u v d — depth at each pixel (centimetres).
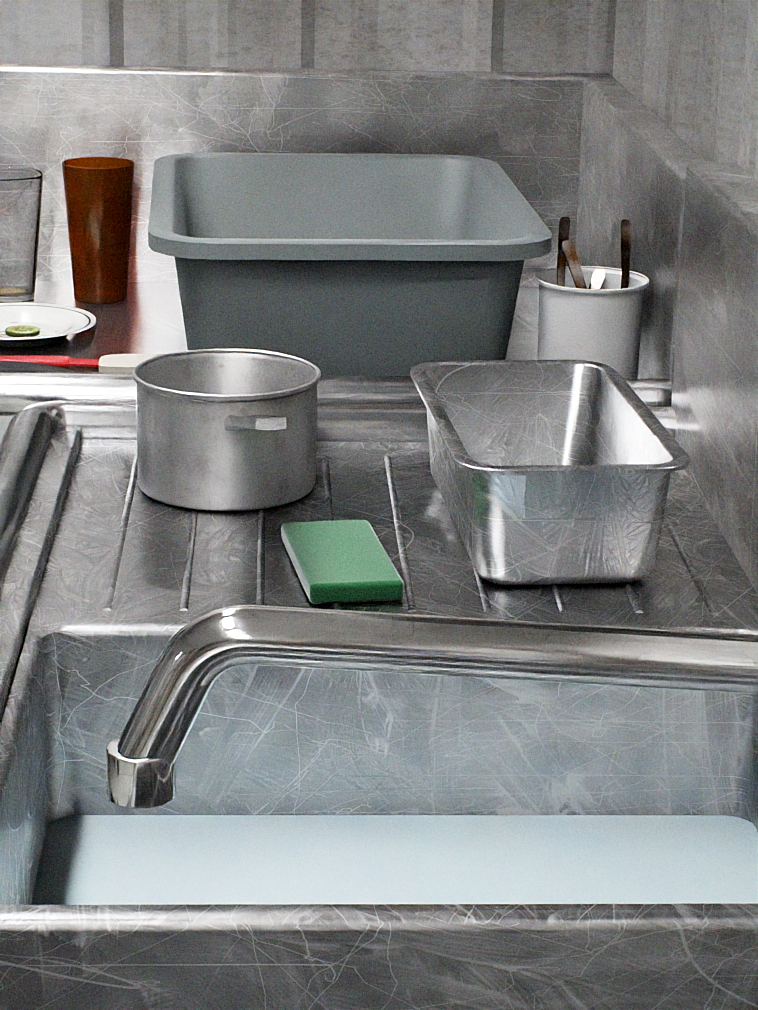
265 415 175.6
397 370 223.1
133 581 170.7
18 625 157.3
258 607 93.4
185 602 166.2
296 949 121.0
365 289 219.3
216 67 273.9
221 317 219.5
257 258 214.7
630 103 251.5
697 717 164.8
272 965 121.2
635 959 122.1
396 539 181.3
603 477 167.7
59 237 276.5
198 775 164.5
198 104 272.4
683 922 121.6
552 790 166.1
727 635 94.7
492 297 220.9
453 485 179.9
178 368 196.3
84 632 160.8
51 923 120.0
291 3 273.2
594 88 264.7
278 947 120.9
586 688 163.7
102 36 273.4
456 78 272.8
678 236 208.9
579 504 168.2
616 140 246.5
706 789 166.6
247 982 121.4
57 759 163.1
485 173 255.0
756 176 203.6
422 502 190.7
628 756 165.5
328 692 162.9
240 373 198.0
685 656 93.7
